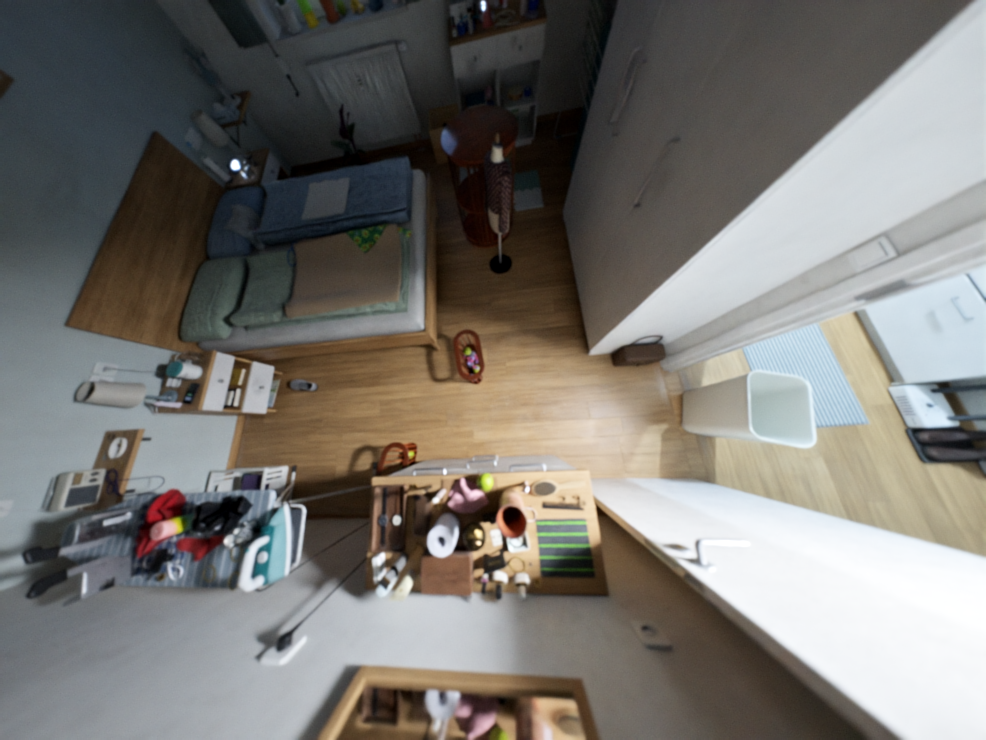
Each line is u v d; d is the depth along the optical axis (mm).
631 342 1574
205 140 1954
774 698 487
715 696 497
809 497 1416
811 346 1620
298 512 944
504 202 1423
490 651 625
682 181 790
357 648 656
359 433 1895
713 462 1526
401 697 519
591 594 803
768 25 526
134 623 798
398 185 1735
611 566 962
